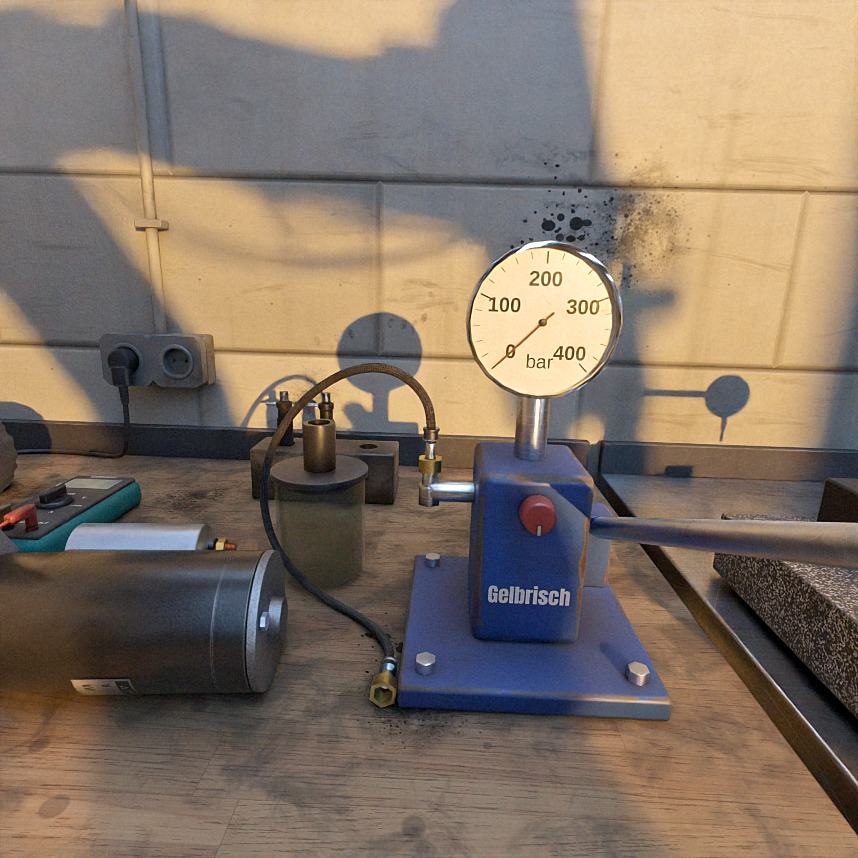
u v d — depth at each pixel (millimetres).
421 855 271
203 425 887
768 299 805
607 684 367
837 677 376
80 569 350
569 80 744
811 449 844
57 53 758
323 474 496
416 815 291
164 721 349
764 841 283
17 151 791
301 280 822
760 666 418
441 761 325
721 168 764
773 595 452
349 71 750
